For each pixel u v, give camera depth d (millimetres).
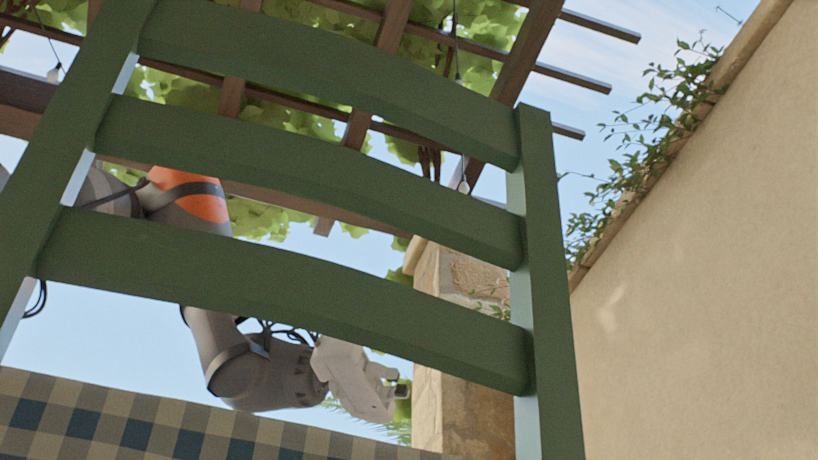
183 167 545
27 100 2880
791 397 1411
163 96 3228
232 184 3069
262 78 616
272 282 491
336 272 516
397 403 2841
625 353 2007
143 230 494
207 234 505
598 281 2249
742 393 1540
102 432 712
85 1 3039
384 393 1171
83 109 526
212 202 1361
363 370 1132
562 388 527
